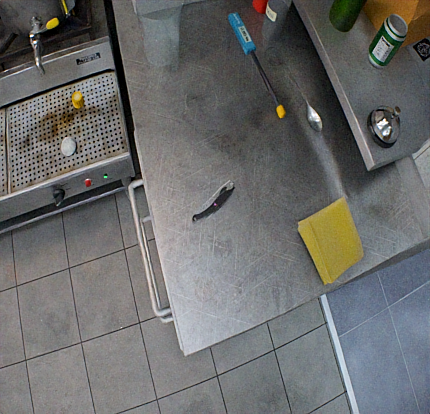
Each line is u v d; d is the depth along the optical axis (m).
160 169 0.731
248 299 0.664
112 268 1.499
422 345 1.511
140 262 1.521
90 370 1.353
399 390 1.434
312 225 0.700
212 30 0.868
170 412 1.335
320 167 0.771
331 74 0.767
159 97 0.787
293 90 0.832
